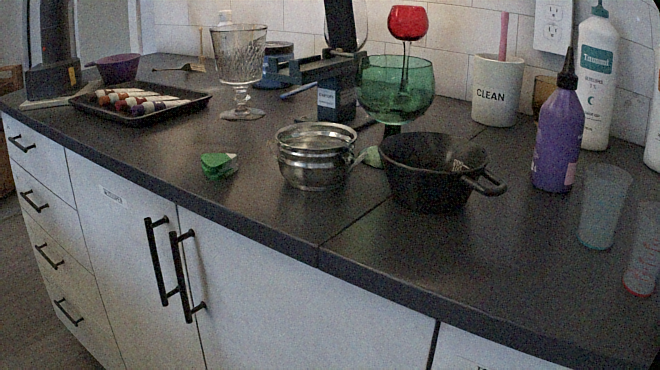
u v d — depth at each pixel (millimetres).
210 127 818
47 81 987
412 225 516
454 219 527
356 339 518
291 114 882
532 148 734
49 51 978
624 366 303
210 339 737
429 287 416
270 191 592
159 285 699
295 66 679
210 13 1364
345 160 580
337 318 525
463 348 429
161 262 746
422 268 443
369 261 455
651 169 663
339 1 743
